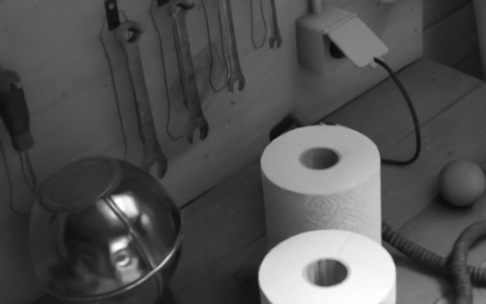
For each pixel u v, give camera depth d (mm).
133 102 1413
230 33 1441
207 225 1519
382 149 1636
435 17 1962
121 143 1425
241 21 1501
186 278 1429
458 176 1465
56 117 1329
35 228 1215
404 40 1801
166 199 1245
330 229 1206
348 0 1654
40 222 1207
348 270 1072
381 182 1568
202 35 1457
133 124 1428
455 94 1747
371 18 1713
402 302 1356
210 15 1454
